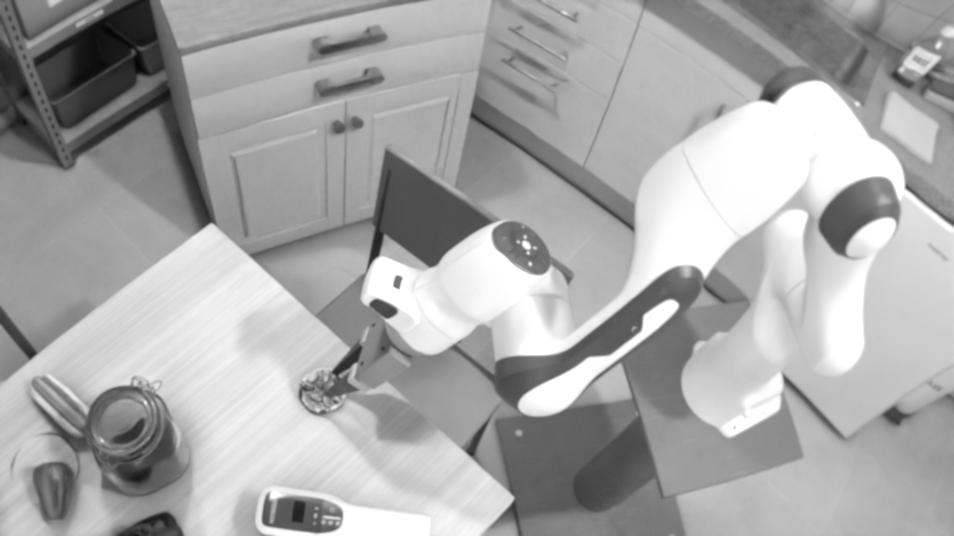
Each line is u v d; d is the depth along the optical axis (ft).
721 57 4.309
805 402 5.529
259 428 3.021
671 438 3.280
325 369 3.109
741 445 3.234
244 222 6.033
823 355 2.259
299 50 4.591
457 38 4.996
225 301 3.364
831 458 5.202
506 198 6.804
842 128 1.506
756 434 3.260
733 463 3.185
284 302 3.355
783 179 1.555
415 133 5.821
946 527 4.687
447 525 2.780
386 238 6.554
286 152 5.455
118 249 6.552
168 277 3.444
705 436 3.275
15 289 6.340
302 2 4.451
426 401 4.078
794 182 1.558
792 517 4.954
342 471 2.913
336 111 5.253
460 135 6.062
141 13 7.528
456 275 2.204
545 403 2.180
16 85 7.283
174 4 4.501
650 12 4.580
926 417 5.316
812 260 2.144
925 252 3.472
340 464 2.930
